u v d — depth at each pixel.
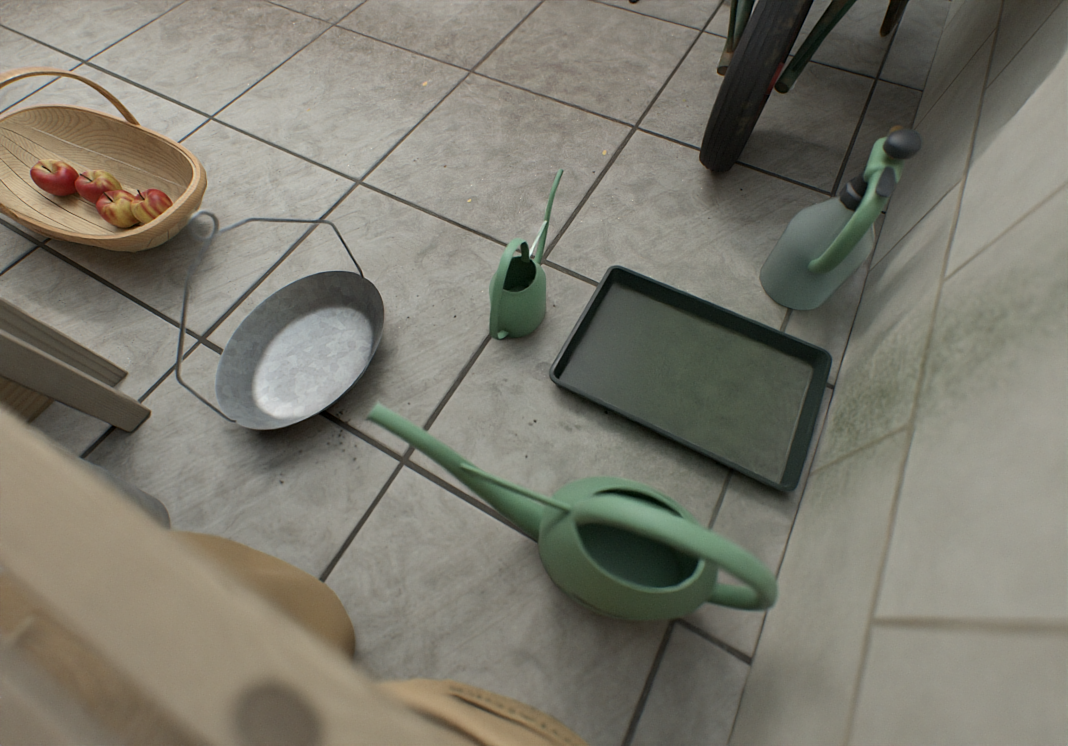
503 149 1.073
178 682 0.191
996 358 0.449
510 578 0.668
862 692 0.409
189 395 0.802
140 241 0.805
